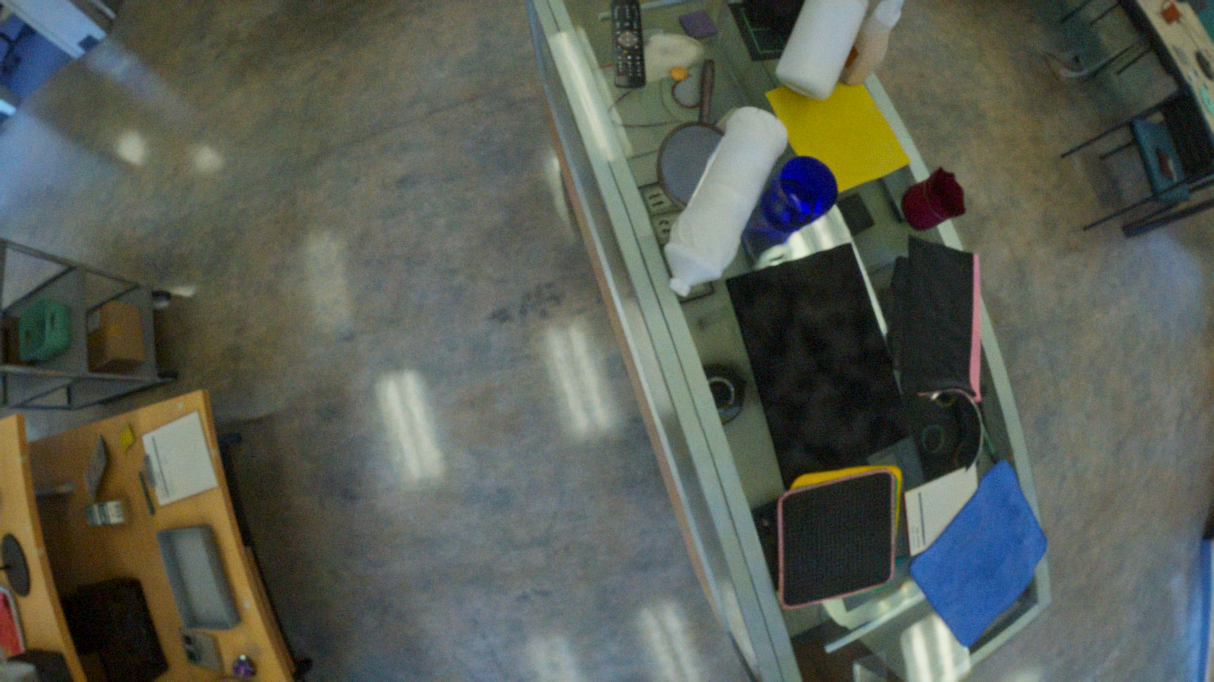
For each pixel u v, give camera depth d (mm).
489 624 1274
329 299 1558
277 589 1268
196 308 1543
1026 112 1793
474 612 1284
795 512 525
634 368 1071
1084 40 1977
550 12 739
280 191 1671
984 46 1893
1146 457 1320
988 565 485
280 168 1698
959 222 1634
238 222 1638
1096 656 1062
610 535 1362
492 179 1673
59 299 1053
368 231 1624
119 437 932
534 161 1690
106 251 1608
